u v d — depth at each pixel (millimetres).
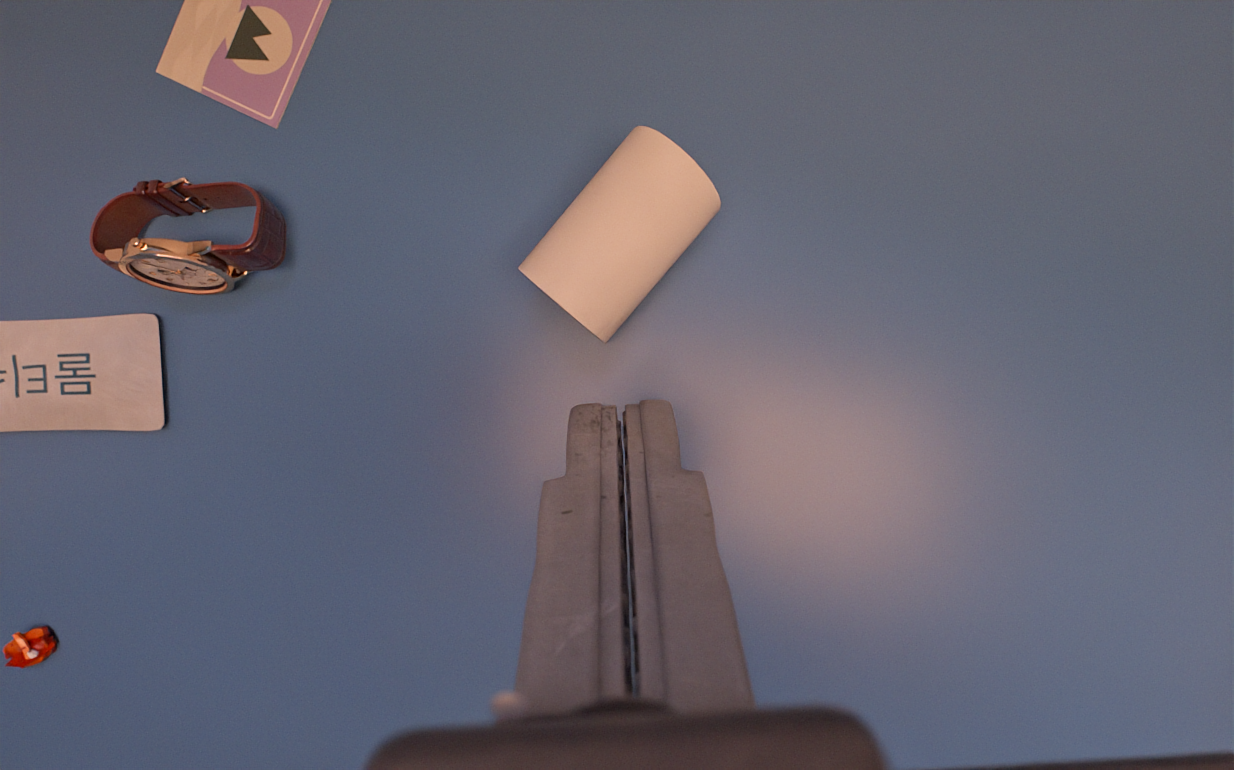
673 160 217
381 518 281
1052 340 262
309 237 277
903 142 262
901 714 273
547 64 268
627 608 89
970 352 264
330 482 281
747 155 265
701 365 270
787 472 270
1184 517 263
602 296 225
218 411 282
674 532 90
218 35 274
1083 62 257
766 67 263
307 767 288
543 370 274
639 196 218
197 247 244
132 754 292
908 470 268
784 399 269
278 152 276
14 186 282
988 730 271
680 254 243
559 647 74
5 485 289
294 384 280
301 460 281
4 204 283
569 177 270
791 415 269
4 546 290
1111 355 261
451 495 279
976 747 272
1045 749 270
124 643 290
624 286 227
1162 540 264
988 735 271
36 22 279
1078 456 264
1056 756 270
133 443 285
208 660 288
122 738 292
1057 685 269
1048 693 269
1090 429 263
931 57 260
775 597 273
